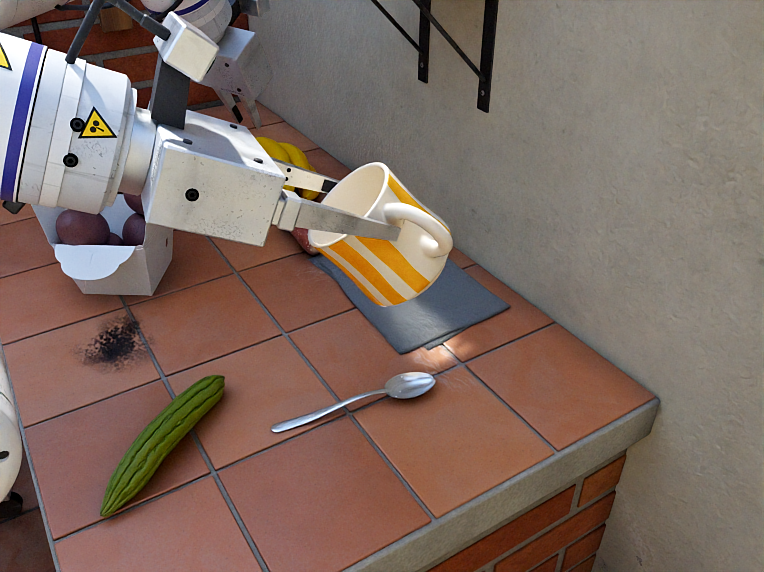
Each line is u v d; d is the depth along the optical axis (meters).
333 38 1.172
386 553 0.610
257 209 0.438
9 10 0.671
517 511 0.709
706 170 0.637
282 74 1.402
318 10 1.188
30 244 1.032
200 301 0.914
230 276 0.963
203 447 0.705
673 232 0.690
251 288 0.940
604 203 0.758
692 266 0.683
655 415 0.780
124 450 0.700
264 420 0.736
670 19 0.621
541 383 0.786
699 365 0.712
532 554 0.836
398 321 0.876
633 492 0.861
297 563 0.596
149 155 0.439
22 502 1.644
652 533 0.854
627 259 0.754
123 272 0.891
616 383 0.786
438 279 0.951
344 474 0.677
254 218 0.440
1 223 1.085
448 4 0.884
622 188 0.730
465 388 0.779
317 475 0.676
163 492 0.659
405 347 0.834
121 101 0.417
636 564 0.899
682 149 0.652
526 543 0.820
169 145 0.403
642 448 0.824
